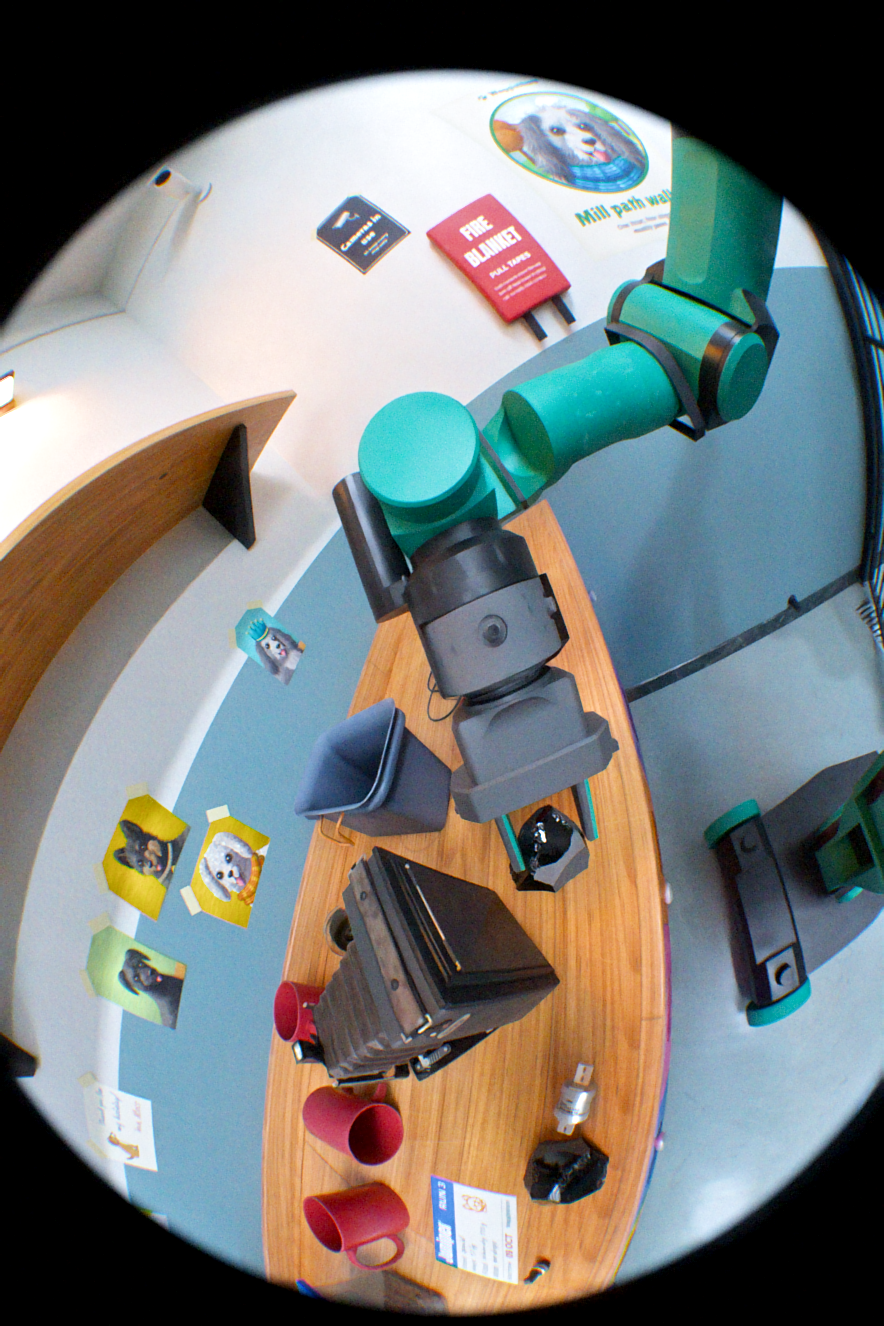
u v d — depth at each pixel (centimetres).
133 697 30.2
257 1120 15.9
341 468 71.9
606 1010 16.5
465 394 57.0
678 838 82.6
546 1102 13.4
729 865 54.7
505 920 23.9
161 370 35.0
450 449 13.1
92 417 20.9
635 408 14.3
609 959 19.1
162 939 22.6
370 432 13.3
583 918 22.8
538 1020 19.3
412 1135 15.3
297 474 72.1
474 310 41.7
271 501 62.2
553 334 43.3
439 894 20.5
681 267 6.1
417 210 21.8
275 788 46.0
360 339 47.2
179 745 34.8
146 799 28.2
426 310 42.3
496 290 35.7
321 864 45.9
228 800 38.8
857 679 45.7
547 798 32.4
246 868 37.1
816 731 56.7
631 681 115.4
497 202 18.3
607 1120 9.5
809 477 40.0
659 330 11.0
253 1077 20.7
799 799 46.8
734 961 47.4
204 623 43.0
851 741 43.3
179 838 30.5
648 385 13.0
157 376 34.3
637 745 86.4
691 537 70.7
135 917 20.8
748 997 37.2
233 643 46.9
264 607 54.4
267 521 59.9
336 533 78.8
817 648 63.9
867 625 43.8
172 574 39.0
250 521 50.2
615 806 26.6
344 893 21.4
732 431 44.9
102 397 21.7
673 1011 51.5
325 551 73.3
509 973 16.8
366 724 41.3
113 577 28.2
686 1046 41.1
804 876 36.6
